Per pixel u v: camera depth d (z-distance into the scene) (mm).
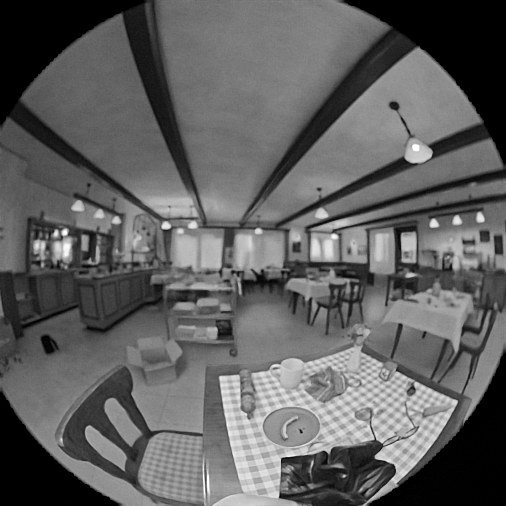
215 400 415
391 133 1114
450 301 750
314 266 7901
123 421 615
